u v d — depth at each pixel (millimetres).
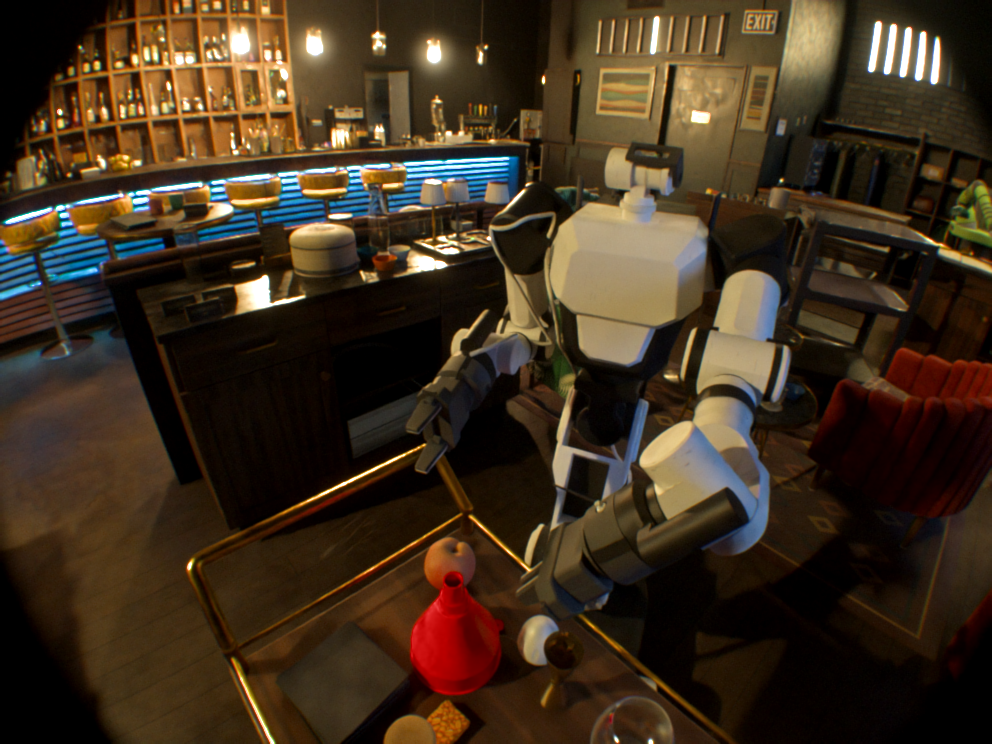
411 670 629
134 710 1154
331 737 520
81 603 1423
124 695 1186
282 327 1527
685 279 768
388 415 2083
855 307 2488
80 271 3160
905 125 4789
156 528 1759
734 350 605
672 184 755
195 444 1564
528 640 622
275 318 1499
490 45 7587
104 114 4322
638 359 872
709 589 1662
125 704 1162
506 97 8241
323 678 583
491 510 1964
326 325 1647
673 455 416
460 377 755
